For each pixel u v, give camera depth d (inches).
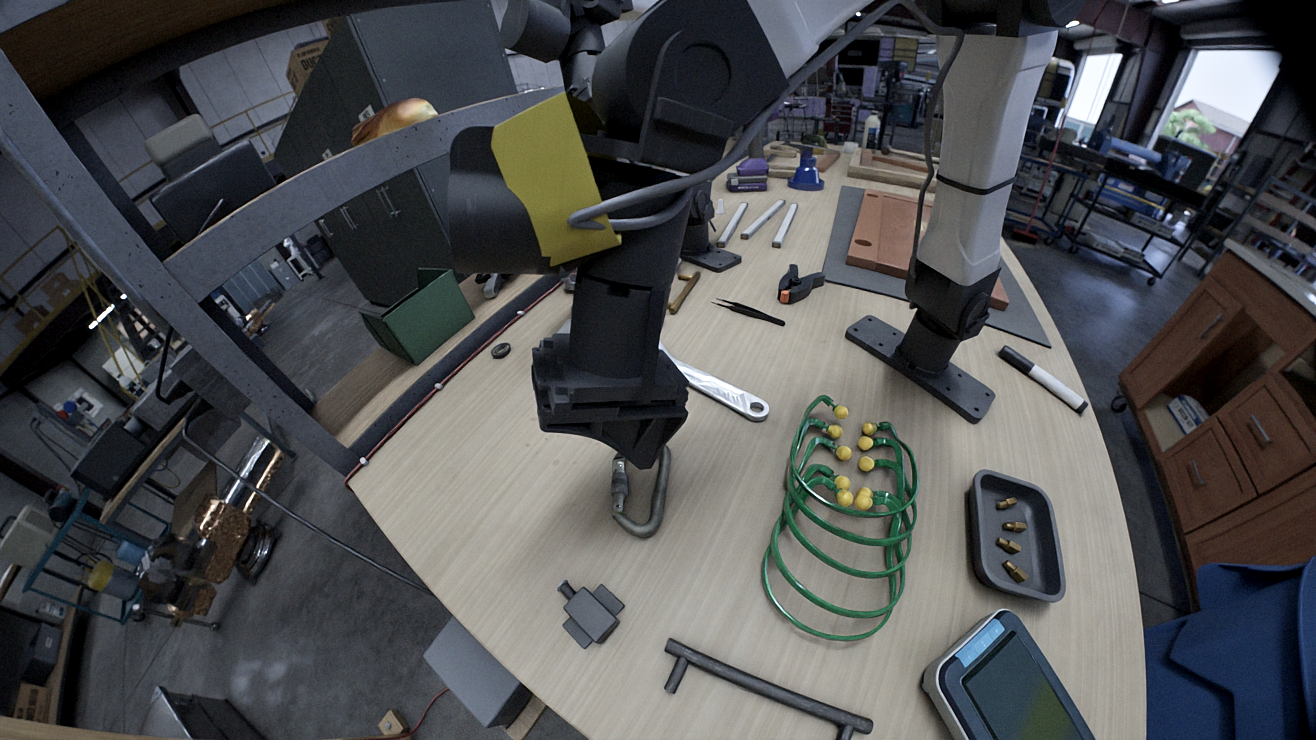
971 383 11.55
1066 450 8.69
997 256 7.44
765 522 10.73
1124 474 28.89
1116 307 50.46
